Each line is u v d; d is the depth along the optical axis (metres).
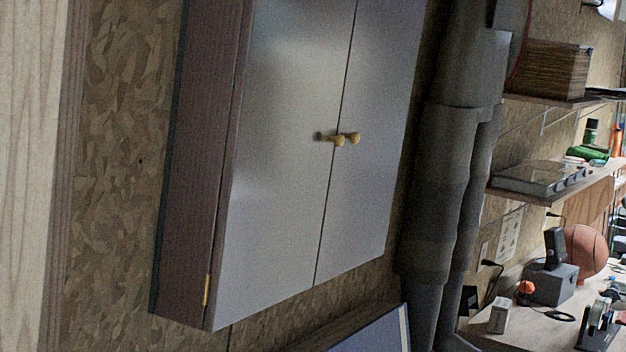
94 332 1.202
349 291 1.986
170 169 1.251
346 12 1.394
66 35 1.026
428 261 2.106
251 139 1.224
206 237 1.233
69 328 1.153
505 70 2.236
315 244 1.489
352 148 1.534
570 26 3.355
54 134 1.049
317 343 1.756
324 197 1.478
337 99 1.437
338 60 1.407
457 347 2.315
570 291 3.238
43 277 1.086
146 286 1.285
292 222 1.394
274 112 1.264
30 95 1.061
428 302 2.146
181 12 1.211
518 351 2.677
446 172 2.038
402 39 1.621
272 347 1.702
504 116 2.812
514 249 3.369
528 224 3.497
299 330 1.795
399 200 2.138
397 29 1.590
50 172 1.060
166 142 1.248
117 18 1.099
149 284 1.291
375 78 1.553
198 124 1.218
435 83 2.007
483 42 2.030
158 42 1.181
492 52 2.085
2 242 1.113
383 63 1.569
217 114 1.201
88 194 1.126
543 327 2.889
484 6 1.991
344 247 1.602
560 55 2.562
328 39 1.360
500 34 2.117
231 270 1.258
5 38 1.070
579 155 3.568
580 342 2.719
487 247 3.002
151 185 1.240
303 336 1.819
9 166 1.091
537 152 3.347
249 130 1.214
